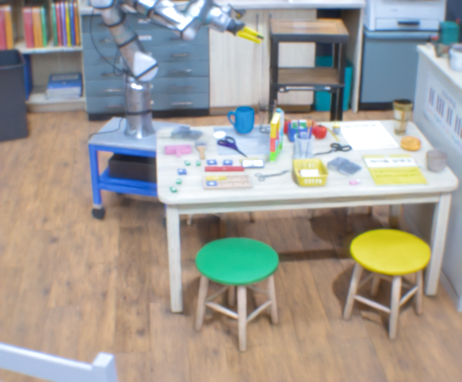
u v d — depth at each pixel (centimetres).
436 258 325.2
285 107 525.9
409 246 309.0
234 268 294.4
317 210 404.3
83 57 487.8
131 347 302.3
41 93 534.6
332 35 413.8
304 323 317.7
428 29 510.7
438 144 341.4
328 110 528.1
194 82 503.9
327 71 447.3
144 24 482.6
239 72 504.2
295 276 349.0
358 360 296.1
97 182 383.6
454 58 326.7
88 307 325.8
